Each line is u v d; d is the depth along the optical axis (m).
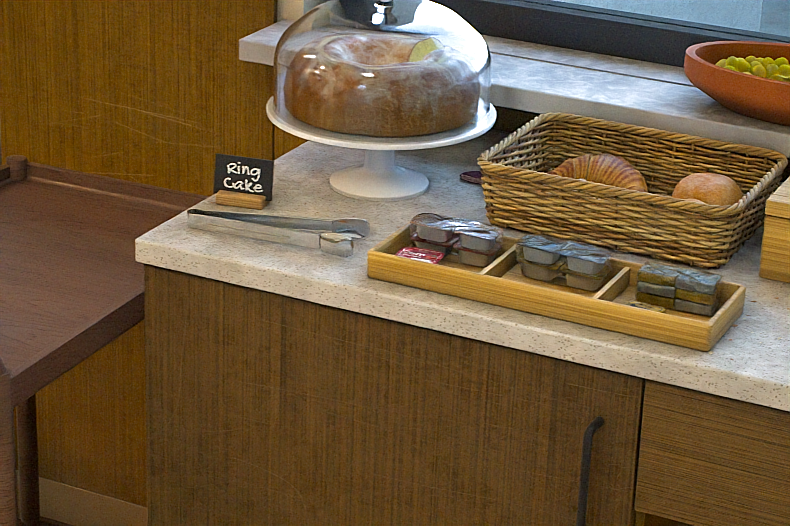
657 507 2.162
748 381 2.053
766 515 2.107
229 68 2.938
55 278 2.588
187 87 2.981
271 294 2.298
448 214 2.453
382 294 2.219
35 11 3.060
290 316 2.296
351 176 2.527
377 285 2.239
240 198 2.446
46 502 3.381
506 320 2.162
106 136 3.077
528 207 2.379
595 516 2.201
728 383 2.064
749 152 2.465
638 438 2.149
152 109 3.023
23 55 3.098
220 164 2.458
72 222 2.773
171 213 2.818
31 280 2.579
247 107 2.946
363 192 2.494
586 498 2.156
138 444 3.250
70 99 3.085
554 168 2.579
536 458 2.210
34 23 3.069
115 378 3.226
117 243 2.707
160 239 2.345
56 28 3.053
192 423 2.412
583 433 2.173
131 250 2.685
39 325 2.451
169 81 2.992
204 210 2.386
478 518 2.271
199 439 2.415
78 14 3.027
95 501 3.331
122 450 3.269
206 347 2.365
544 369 2.169
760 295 2.250
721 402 2.087
